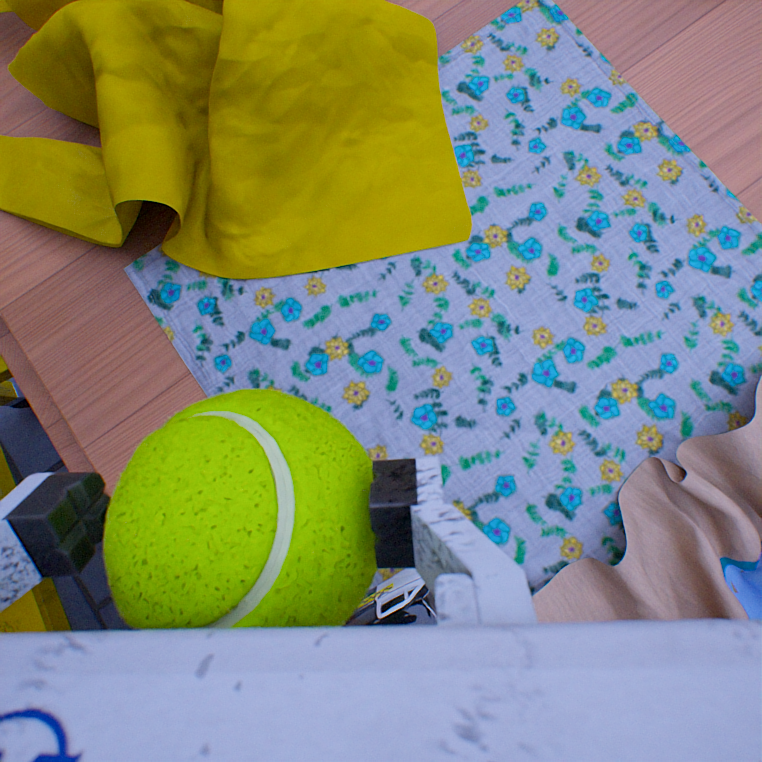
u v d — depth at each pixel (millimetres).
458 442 265
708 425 261
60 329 286
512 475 261
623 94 295
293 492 94
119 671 55
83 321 287
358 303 280
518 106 296
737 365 265
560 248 280
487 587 69
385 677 51
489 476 261
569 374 268
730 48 298
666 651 51
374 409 269
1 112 312
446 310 277
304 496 93
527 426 265
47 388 281
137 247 293
